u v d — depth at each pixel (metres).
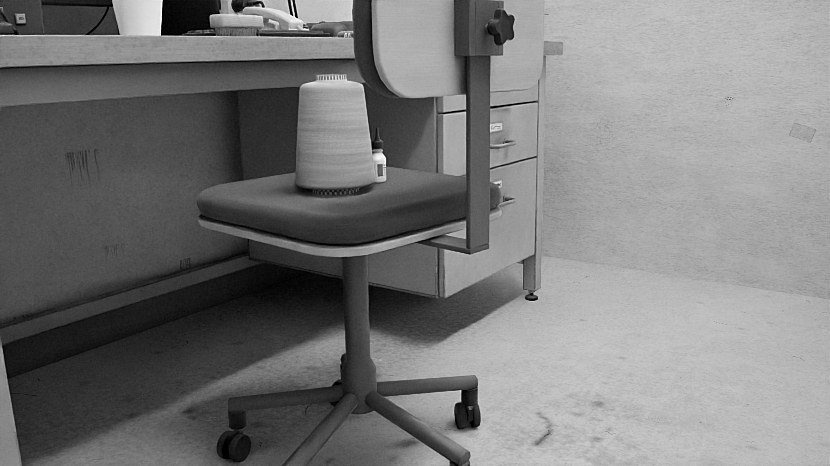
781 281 2.155
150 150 1.901
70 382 1.629
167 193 1.961
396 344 1.824
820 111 2.005
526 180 1.982
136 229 1.896
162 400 1.539
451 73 0.940
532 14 1.048
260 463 1.293
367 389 1.234
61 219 1.724
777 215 2.125
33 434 1.399
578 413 1.455
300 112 1.077
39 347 1.704
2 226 1.612
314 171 1.067
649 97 2.274
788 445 1.314
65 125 1.703
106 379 1.644
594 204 2.452
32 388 1.600
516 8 1.019
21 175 1.633
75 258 1.766
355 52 0.875
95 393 1.574
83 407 1.510
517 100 1.884
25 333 1.610
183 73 1.057
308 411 1.483
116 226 1.847
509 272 2.412
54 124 1.681
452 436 1.376
